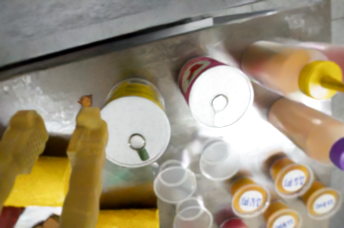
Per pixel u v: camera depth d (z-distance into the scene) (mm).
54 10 214
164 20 225
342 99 1369
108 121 319
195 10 225
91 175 128
